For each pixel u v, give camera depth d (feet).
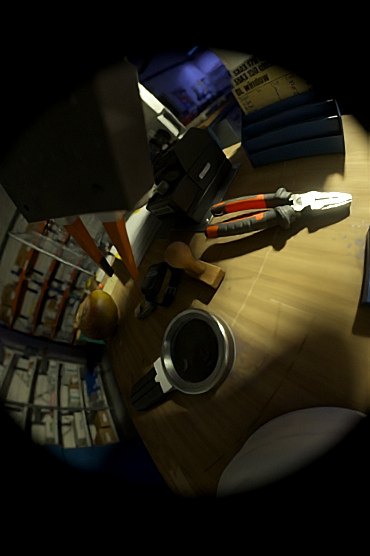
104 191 0.225
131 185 0.235
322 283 0.340
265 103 0.473
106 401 4.992
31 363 4.161
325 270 0.345
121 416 4.310
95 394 5.312
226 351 0.405
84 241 0.438
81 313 0.945
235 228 0.571
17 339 5.496
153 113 1.084
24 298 7.025
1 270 5.760
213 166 0.829
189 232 0.949
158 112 1.076
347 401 0.173
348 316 0.258
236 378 0.400
